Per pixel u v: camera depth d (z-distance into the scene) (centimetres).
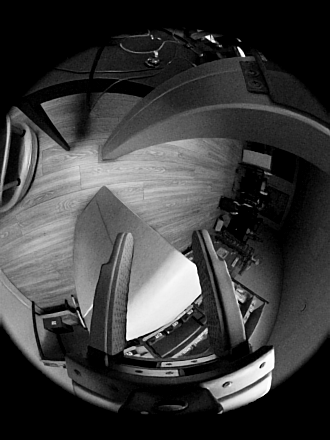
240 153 208.1
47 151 28.0
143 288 16.6
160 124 11.7
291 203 312.6
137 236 23.6
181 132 14.9
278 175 334.6
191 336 91.1
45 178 36.2
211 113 6.7
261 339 55.7
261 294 141.4
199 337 69.9
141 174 90.0
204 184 157.6
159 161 94.7
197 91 5.3
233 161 195.6
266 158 167.1
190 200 151.8
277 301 110.8
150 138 20.0
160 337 72.9
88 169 58.8
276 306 101.6
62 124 24.9
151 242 21.0
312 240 84.6
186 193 139.9
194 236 9.3
